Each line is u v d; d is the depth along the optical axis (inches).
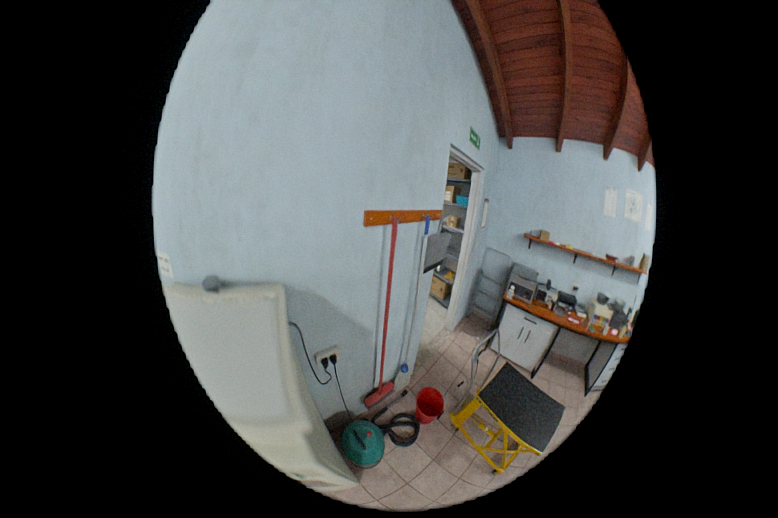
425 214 34.35
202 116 6.39
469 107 44.95
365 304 26.59
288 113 14.10
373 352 30.18
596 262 35.76
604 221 33.94
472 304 83.36
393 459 18.53
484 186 66.11
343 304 23.15
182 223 5.41
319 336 20.31
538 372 39.65
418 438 25.83
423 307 42.68
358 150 21.46
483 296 84.22
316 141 17.12
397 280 32.07
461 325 77.96
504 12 27.24
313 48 14.10
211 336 3.58
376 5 17.99
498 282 75.56
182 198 5.39
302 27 12.26
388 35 20.95
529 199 66.72
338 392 23.92
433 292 99.57
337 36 15.69
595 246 37.28
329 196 19.47
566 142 49.99
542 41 26.82
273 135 13.39
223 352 3.60
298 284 17.55
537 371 37.11
